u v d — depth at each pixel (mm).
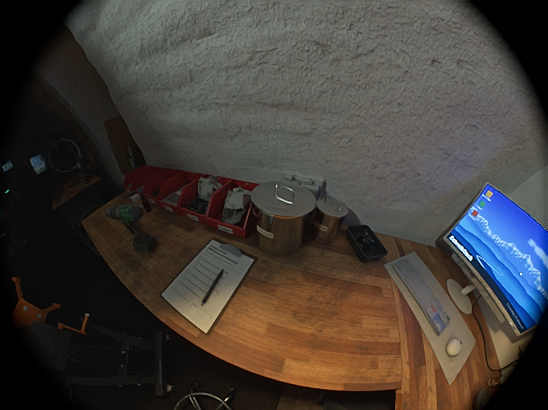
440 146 297
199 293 378
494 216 200
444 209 462
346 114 377
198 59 315
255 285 431
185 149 724
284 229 434
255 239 550
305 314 362
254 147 602
